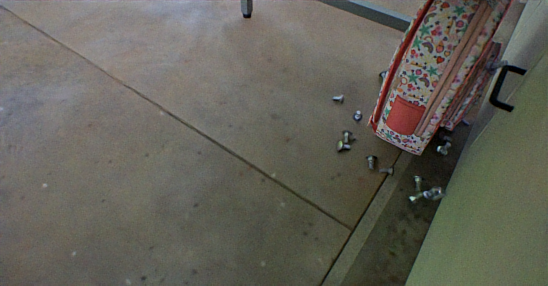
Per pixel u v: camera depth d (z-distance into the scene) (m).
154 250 0.683
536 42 0.693
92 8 1.381
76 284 0.631
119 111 0.962
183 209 0.751
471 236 0.393
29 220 0.718
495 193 0.395
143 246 0.687
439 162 0.874
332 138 0.919
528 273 0.231
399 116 0.780
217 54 1.179
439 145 0.916
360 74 1.129
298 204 0.771
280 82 1.082
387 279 0.660
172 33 1.267
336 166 0.852
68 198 0.758
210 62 1.144
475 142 0.755
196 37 1.253
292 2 1.484
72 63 1.113
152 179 0.803
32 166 0.816
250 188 0.797
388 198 0.791
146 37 1.241
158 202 0.760
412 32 0.721
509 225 0.304
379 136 0.891
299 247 0.699
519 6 1.539
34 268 0.649
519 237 0.272
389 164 0.863
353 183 0.818
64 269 0.650
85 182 0.789
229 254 0.683
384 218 0.754
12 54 1.134
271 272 0.661
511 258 0.265
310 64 1.158
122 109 0.968
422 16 0.700
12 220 0.717
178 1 1.452
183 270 0.657
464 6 0.627
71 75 1.069
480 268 0.314
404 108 0.763
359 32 1.323
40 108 0.958
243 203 0.768
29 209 0.736
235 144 0.891
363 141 0.916
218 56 1.171
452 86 0.681
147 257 0.672
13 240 0.686
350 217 0.753
